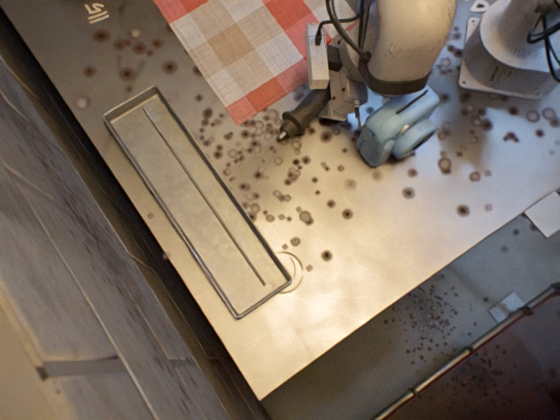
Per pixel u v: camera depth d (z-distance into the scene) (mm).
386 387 1570
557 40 822
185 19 919
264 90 884
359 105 770
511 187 841
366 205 833
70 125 1378
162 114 870
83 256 540
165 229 823
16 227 391
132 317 559
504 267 1665
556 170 849
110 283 580
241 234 817
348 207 832
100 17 922
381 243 817
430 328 1613
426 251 814
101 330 427
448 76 892
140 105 874
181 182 839
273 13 922
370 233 821
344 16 921
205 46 905
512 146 859
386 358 1591
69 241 525
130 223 1224
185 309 1166
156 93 877
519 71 819
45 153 730
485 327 1616
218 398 814
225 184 813
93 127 868
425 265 808
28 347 293
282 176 846
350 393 1565
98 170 1331
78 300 419
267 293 792
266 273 800
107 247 709
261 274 800
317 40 735
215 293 796
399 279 802
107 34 912
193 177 841
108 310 494
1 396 286
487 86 877
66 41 909
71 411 285
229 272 801
